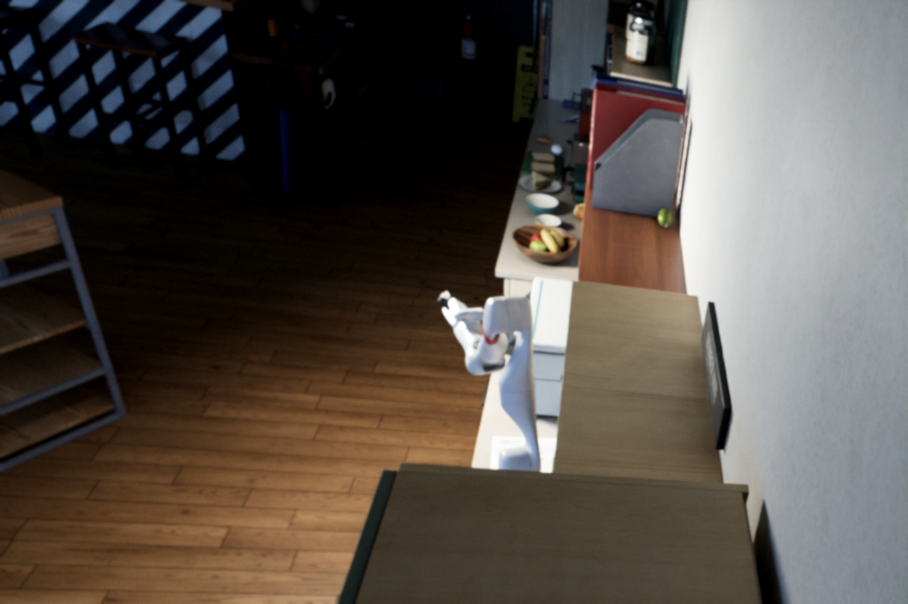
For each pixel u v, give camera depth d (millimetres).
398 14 6823
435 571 1008
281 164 5166
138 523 3163
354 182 5718
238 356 4039
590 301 2002
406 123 6716
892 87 838
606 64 4262
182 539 3153
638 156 2599
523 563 1050
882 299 820
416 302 4758
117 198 4872
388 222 5399
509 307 2099
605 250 2461
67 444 3377
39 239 3017
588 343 1858
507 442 2801
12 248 2951
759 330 1378
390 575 988
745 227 1571
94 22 4963
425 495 1101
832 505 927
